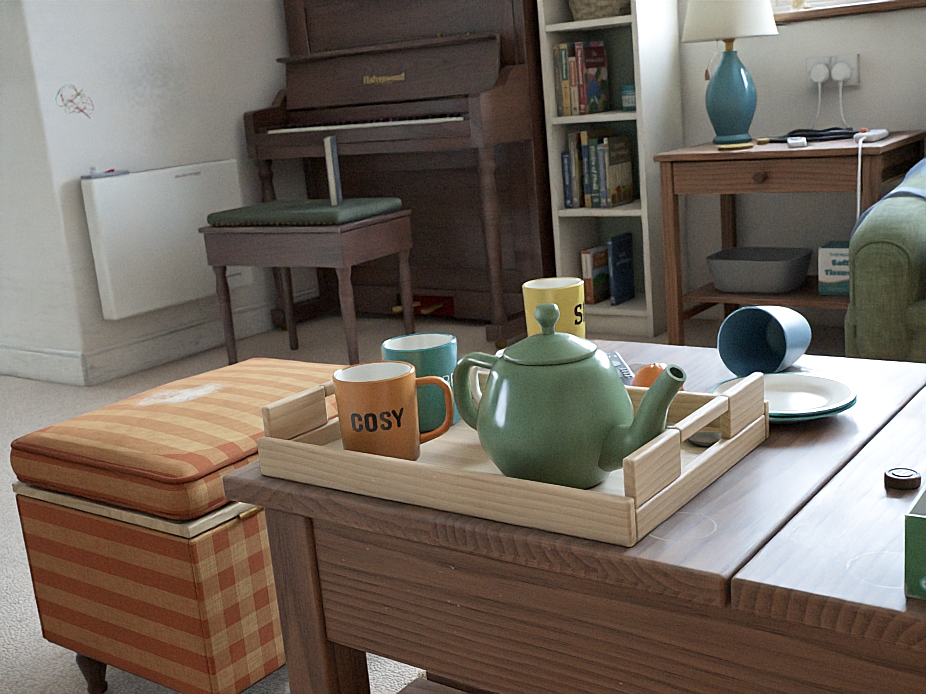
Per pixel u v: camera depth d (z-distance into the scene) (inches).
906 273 89.14
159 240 139.66
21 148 133.69
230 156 153.07
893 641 29.15
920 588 29.36
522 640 38.78
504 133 132.33
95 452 56.35
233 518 54.72
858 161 108.96
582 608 36.83
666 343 132.14
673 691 35.44
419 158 148.97
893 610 29.07
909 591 29.55
